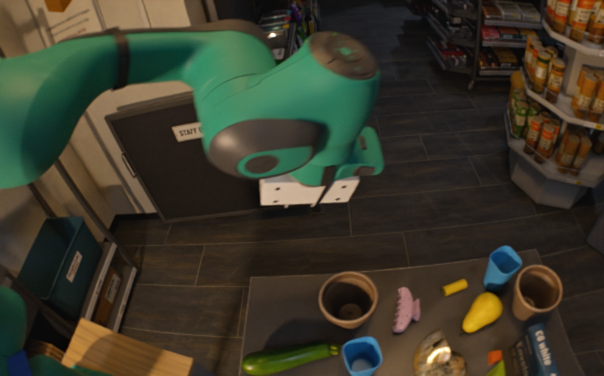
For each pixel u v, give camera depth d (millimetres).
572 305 1334
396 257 1817
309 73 282
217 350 1567
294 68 287
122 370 642
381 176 2295
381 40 4032
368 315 599
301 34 2909
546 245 1645
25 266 1350
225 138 289
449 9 2451
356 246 1916
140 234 2237
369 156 421
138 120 1597
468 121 2594
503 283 631
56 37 1375
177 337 1640
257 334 701
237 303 1759
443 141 2460
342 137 338
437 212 1991
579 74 1308
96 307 1560
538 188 1812
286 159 318
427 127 2612
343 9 5238
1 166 186
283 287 781
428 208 2026
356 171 419
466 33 2569
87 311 1414
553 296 549
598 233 1456
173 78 351
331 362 631
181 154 1754
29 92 191
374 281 754
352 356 606
